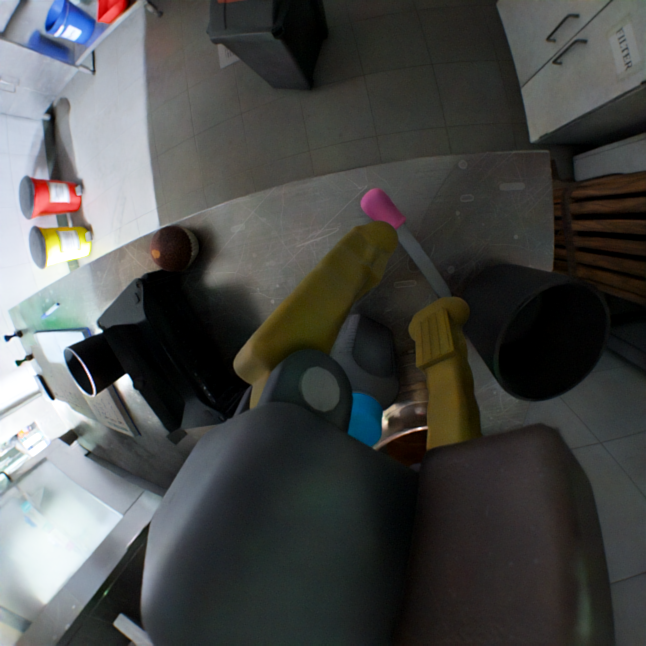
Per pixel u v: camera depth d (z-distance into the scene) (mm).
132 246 250
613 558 165
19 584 229
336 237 196
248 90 874
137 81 932
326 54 754
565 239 403
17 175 976
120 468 570
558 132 529
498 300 127
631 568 135
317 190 186
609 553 175
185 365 223
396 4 601
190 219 220
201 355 247
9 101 709
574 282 95
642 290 237
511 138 717
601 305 94
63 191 1148
